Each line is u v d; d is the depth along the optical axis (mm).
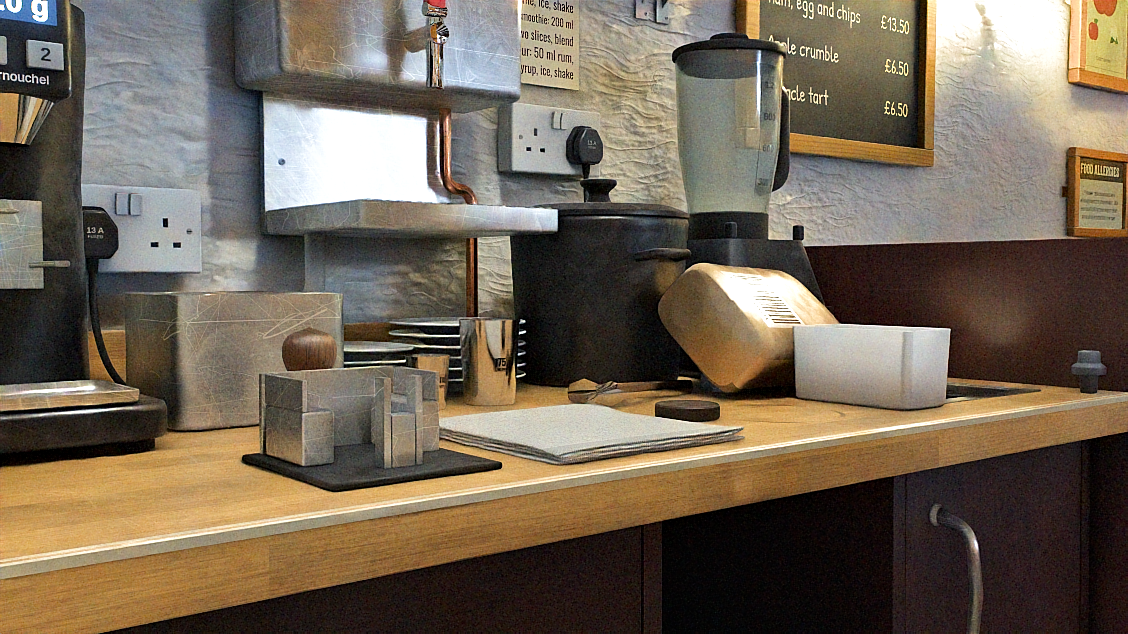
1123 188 2424
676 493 727
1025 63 2174
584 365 1183
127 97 1099
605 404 1015
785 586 1054
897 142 1898
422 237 1271
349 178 1236
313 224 1081
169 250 1090
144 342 907
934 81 1935
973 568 963
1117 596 1167
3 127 730
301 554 558
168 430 870
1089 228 2319
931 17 1923
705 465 743
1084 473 1170
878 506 968
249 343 885
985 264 1274
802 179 1758
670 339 1221
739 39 1327
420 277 1317
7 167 796
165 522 546
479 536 627
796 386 1083
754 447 778
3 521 551
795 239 1396
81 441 732
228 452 761
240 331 880
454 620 670
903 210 1941
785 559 1053
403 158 1279
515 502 643
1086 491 1174
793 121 1723
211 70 1149
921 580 985
